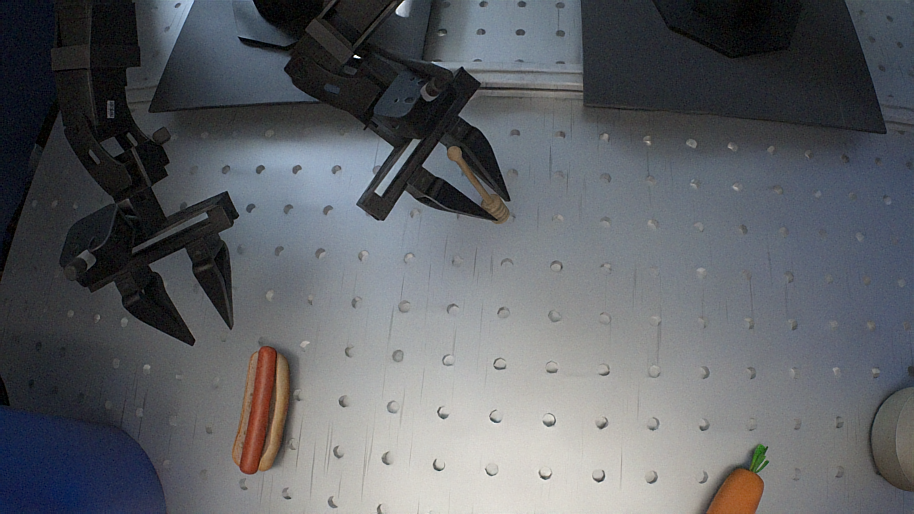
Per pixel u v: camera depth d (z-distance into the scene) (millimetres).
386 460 493
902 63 577
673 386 480
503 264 548
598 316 509
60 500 334
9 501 282
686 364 485
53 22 652
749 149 554
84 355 544
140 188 367
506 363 503
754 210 529
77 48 312
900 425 389
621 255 527
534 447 474
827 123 517
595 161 564
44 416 401
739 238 521
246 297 549
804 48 552
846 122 515
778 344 481
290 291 547
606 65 562
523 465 469
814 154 545
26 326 565
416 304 530
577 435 474
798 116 522
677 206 539
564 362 498
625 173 557
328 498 473
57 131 670
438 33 650
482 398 494
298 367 519
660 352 492
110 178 350
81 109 332
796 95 531
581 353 499
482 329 516
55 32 311
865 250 502
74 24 311
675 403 474
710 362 483
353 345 522
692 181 554
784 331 485
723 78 546
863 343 470
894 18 604
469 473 471
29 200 633
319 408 503
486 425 485
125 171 347
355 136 603
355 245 557
